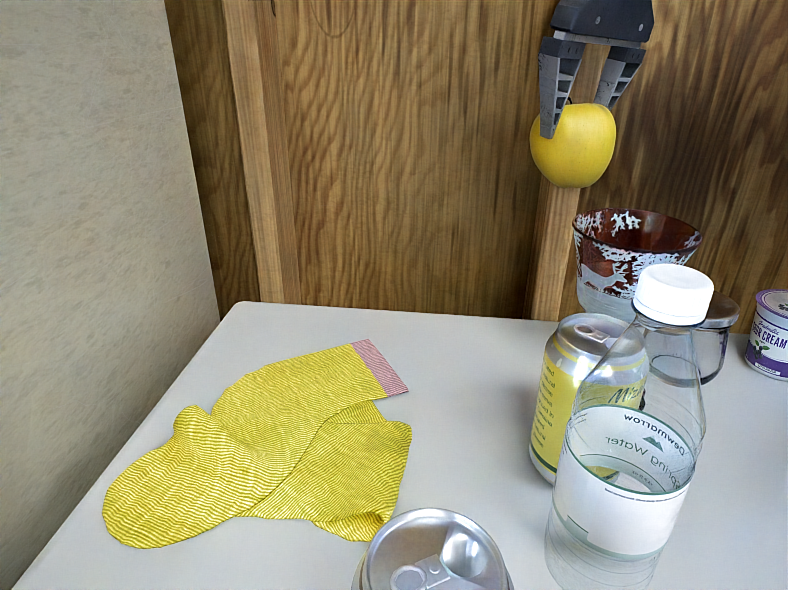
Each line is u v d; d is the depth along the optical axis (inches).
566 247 28.26
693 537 14.17
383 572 8.21
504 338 22.50
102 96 18.41
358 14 27.52
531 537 14.12
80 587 12.92
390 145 30.43
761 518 14.71
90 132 17.92
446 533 8.81
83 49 17.38
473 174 30.61
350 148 30.79
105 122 18.64
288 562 13.47
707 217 30.12
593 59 24.01
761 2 25.23
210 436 15.66
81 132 17.50
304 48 28.60
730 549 13.87
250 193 29.06
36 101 15.60
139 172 20.78
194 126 31.34
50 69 16.06
